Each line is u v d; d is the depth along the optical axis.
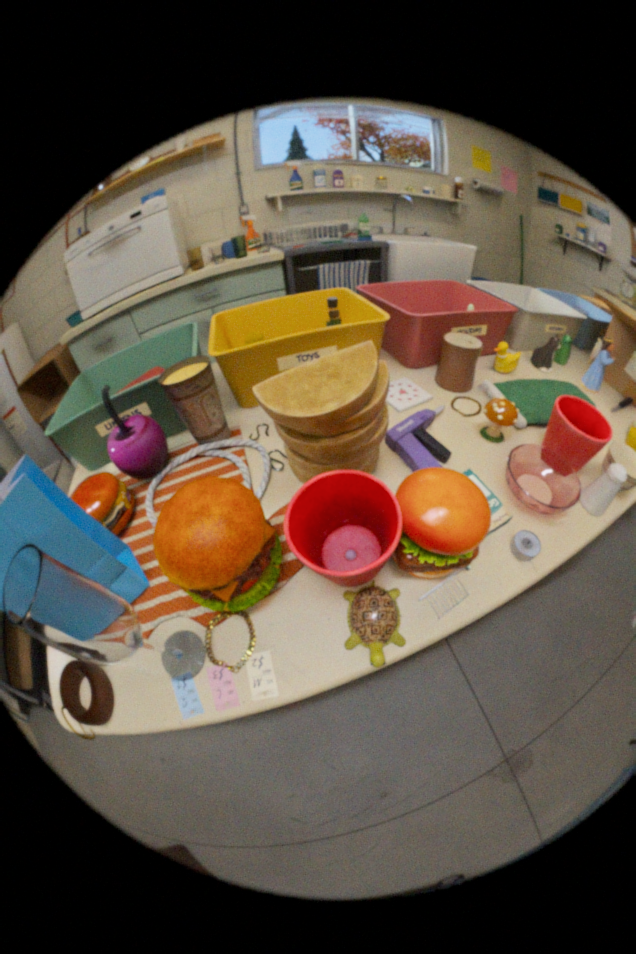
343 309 0.635
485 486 0.365
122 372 0.537
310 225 1.377
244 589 0.271
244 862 0.399
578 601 0.939
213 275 1.003
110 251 0.693
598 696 0.691
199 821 0.510
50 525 0.184
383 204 1.364
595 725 0.621
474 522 0.245
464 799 0.574
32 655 0.673
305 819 0.567
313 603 0.304
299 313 0.620
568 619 0.903
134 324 1.024
